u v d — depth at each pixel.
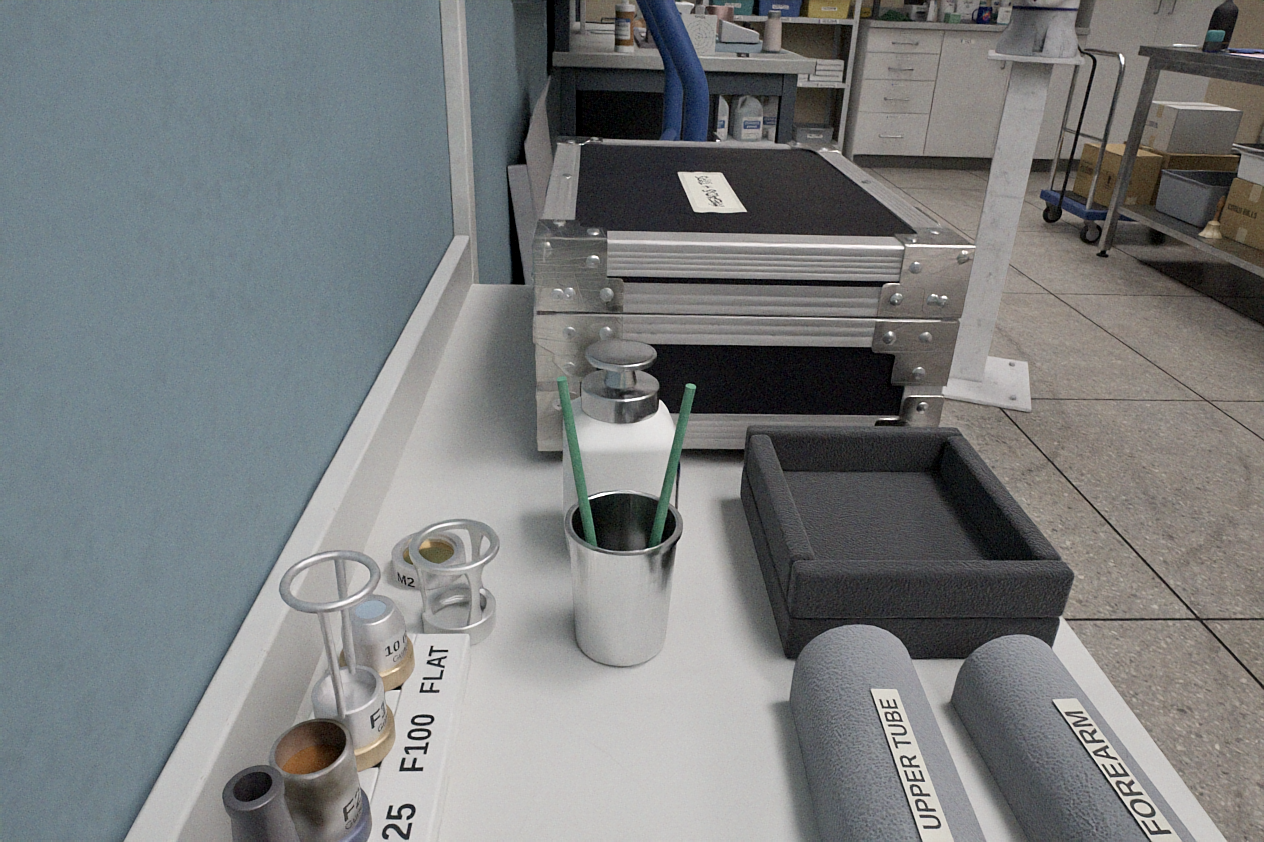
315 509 0.379
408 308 0.601
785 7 5.496
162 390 0.257
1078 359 2.891
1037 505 2.055
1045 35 2.211
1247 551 1.912
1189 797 0.312
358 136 0.469
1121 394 2.647
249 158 0.321
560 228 0.463
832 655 0.321
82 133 0.216
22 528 0.195
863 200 0.561
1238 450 2.342
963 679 0.339
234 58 0.306
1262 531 1.986
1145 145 4.304
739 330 0.475
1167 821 0.264
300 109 0.376
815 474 0.467
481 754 0.319
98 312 0.224
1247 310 3.411
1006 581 0.354
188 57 0.272
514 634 0.378
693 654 0.370
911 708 0.296
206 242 0.286
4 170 0.187
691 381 0.489
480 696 0.345
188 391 0.274
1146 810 0.265
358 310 0.472
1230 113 4.042
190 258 0.274
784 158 0.688
